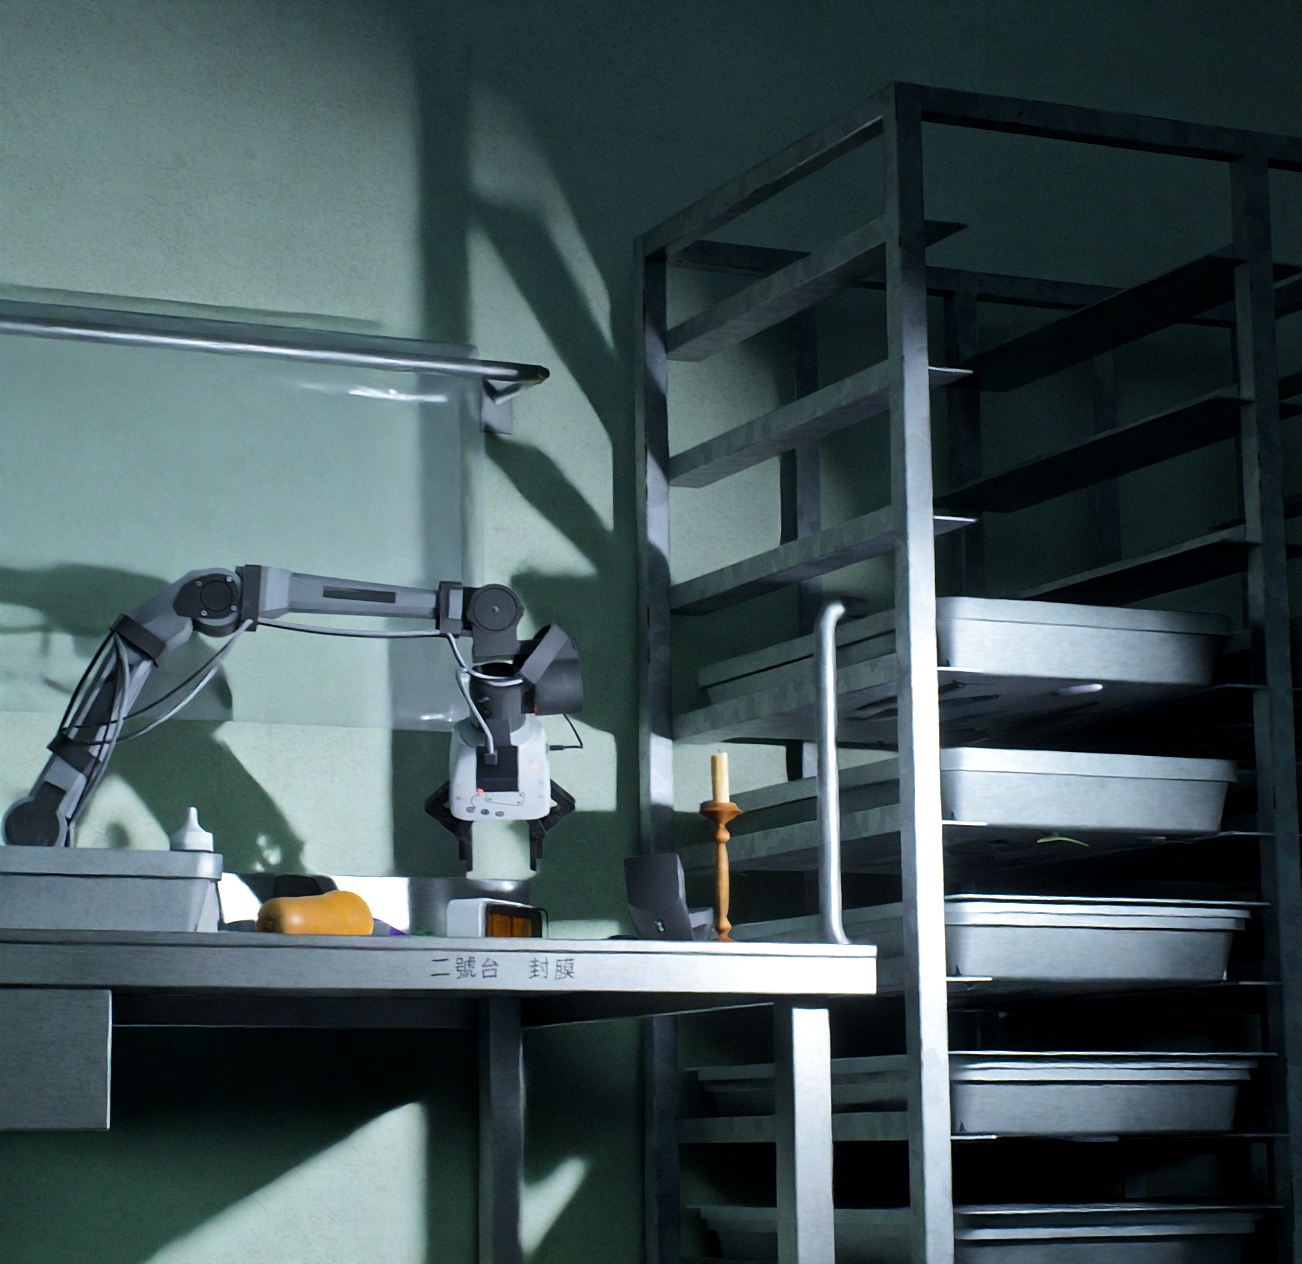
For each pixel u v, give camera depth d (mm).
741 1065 3519
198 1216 3461
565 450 3776
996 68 4104
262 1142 3501
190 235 3630
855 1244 3305
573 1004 3492
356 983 2722
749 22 3967
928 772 3149
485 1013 3564
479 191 3783
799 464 3853
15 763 3457
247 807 3553
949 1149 3095
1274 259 4234
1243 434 3393
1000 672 3249
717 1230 3585
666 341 3776
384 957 2736
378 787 3618
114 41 3629
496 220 3786
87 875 2749
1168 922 3255
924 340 3224
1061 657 3274
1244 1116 3322
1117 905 3227
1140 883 3843
